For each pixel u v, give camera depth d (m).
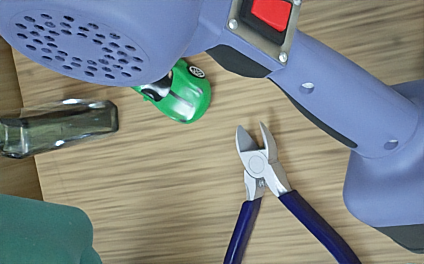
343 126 0.427
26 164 0.744
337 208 0.552
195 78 0.576
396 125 0.432
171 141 0.606
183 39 0.356
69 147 0.650
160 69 0.359
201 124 0.592
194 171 0.600
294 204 0.553
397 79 0.523
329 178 0.552
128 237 0.634
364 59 0.531
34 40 0.374
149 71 0.362
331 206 0.554
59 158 0.656
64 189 0.657
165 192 0.614
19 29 0.357
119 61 0.362
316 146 0.554
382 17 0.522
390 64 0.524
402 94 0.466
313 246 0.564
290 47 0.390
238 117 0.578
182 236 0.612
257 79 0.568
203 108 0.580
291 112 0.559
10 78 0.743
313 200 0.559
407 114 0.435
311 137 0.555
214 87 0.584
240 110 0.577
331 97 0.414
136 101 0.616
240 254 0.583
